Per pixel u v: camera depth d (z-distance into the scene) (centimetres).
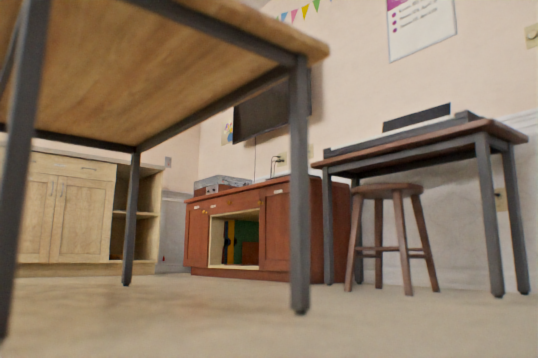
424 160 206.2
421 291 178.1
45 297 138.7
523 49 188.6
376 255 189.9
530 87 184.0
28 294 149.5
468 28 211.3
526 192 179.4
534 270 173.0
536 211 175.3
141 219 358.7
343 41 282.7
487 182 155.5
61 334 72.3
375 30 261.0
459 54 213.3
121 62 119.4
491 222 152.4
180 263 398.3
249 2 364.3
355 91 267.7
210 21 95.9
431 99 222.8
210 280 254.5
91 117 166.5
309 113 276.3
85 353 58.1
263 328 80.0
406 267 156.7
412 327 82.6
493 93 196.7
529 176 179.3
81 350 59.9
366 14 269.0
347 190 255.0
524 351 61.4
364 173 235.5
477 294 164.6
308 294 100.8
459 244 199.8
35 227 272.6
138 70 124.4
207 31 95.6
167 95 143.3
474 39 207.9
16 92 67.0
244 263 283.2
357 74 268.3
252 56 115.2
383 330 78.8
